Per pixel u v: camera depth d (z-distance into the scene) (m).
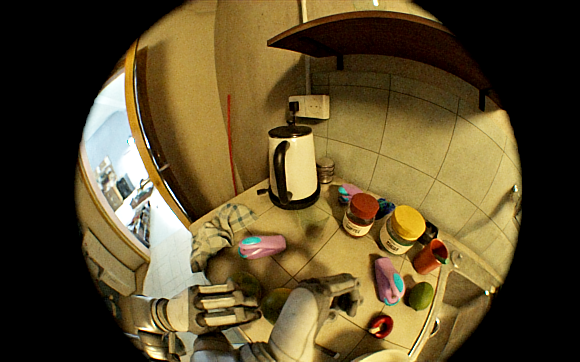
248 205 0.444
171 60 0.389
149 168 0.280
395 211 0.256
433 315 0.106
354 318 0.175
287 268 0.277
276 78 0.485
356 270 0.259
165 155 0.869
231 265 0.277
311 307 0.098
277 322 0.105
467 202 0.184
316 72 0.359
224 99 0.952
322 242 0.327
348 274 0.155
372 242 0.311
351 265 0.271
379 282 0.216
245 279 0.204
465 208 0.193
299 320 0.090
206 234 0.280
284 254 0.305
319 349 0.128
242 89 0.699
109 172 1.249
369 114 0.331
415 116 0.232
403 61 0.159
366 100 0.311
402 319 0.140
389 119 0.295
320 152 0.556
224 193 1.620
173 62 0.422
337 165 0.529
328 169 0.480
